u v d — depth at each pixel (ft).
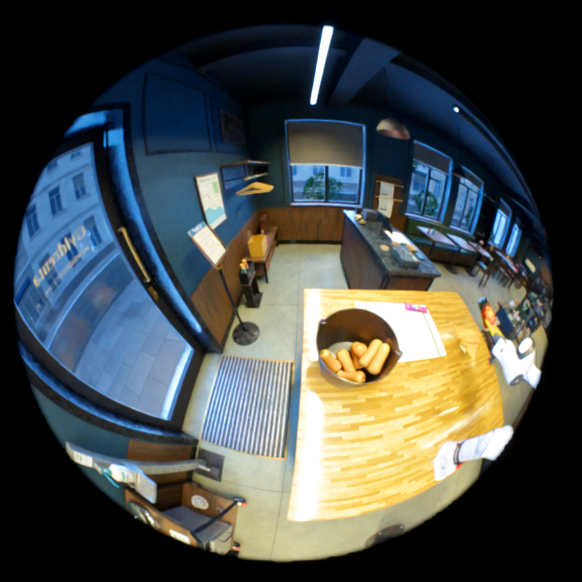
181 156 2.562
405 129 2.132
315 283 7.967
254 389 4.482
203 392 4.351
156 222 2.449
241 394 4.359
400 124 2.089
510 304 2.186
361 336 2.347
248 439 3.299
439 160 4.947
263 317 6.632
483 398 0.909
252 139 6.542
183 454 2.277
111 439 0.753
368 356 1.867
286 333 5.990
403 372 1.985
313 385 2.100
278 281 8.281
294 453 2.953
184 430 3.276
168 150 2.074
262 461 2.785
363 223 5.514
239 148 5.631
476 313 5.039
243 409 3.997
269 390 4.450
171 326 3.864
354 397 1.877
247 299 6.770
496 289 5.864
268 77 2.475
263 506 1.578
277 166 7.711
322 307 3.194
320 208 9.278
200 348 5.147
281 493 1.968
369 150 6.177
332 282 7.936
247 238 8.059
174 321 3.935
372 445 1.292
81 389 0.844
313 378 2.180
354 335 2.416
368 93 2.873
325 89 3.428
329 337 2.386
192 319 4.012
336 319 2.239
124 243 2.196
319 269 8.811
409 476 0.683
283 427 3.570
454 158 4.053
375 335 2.122
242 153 6.031
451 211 6.956
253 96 4.187
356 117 4.835
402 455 1.018
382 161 6.444
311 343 2.628
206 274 4.534
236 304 6.902
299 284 7.994
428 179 6.456
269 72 2.087
